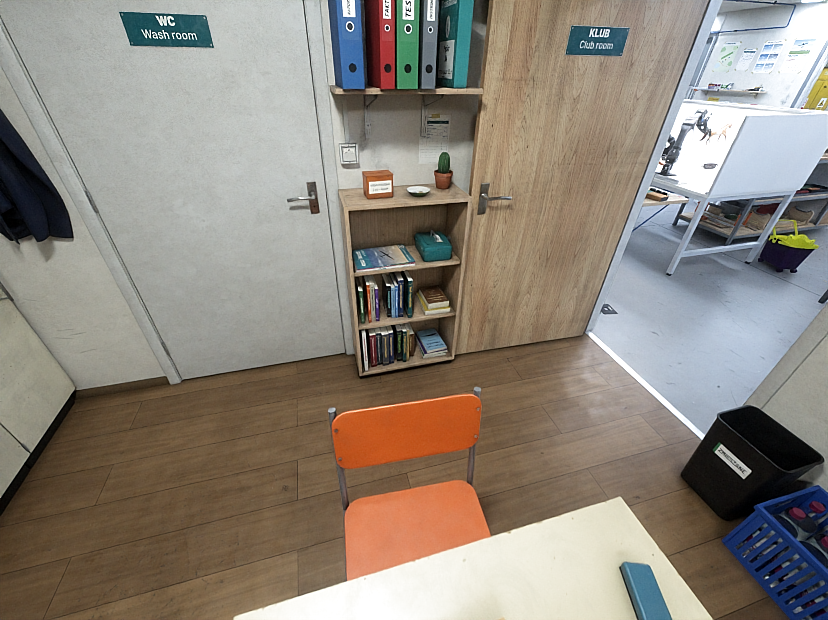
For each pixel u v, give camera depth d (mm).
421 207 1810
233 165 1498
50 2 1117
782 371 1346
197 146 1428
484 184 1635
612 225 1943
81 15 1149
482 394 1971
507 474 1584
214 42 1269
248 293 1838
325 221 1735
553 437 1746
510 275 1975
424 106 1554
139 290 1683
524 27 1328
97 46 1198
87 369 1834
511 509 1458
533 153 1611
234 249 1694
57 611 1170
